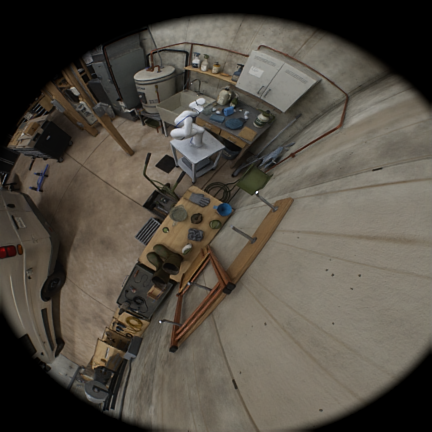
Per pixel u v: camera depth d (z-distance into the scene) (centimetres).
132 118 165.9
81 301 165.3
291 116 117.7
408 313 5.1
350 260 18.3
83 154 157.9
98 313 175.3
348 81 36.3
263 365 15.2
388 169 16.8
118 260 190.8
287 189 61.3
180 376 24.3
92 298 173.9
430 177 6.7
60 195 150.6
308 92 73.6
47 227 107.9
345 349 8.7
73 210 163.3
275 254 39.0
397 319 6.0
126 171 187.4
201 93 120.3
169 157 203.2
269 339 19.8
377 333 7.0
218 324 35.9
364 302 11.8
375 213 17.6
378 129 20.8
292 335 17.1
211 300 43.0
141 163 192.8
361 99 33.3
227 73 83.0
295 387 7.8
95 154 166.5
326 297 17.8
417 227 8.9
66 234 159.9
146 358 56.7
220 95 111.8
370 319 9.3
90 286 174.3
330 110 76.2
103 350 87.1
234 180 230.2
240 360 19.4
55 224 150.1
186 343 39.8
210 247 110.9
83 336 153.6
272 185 85.8
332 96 63.2
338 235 23.7
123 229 192.2
